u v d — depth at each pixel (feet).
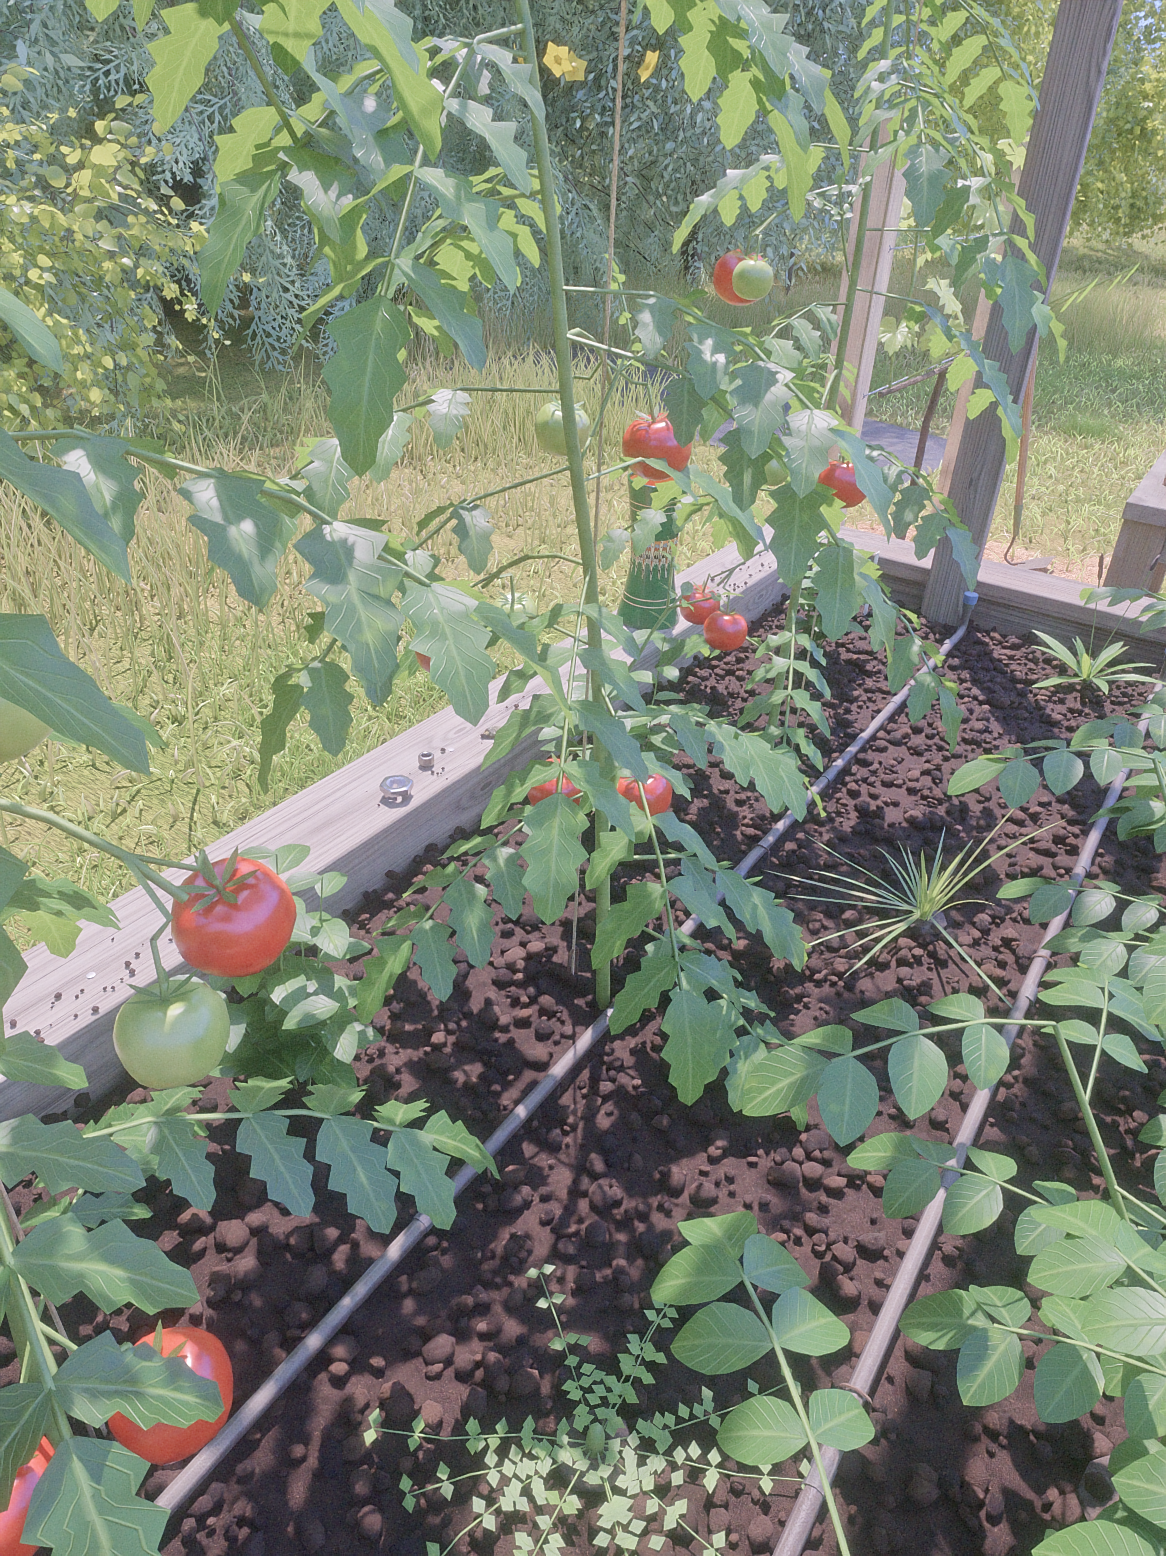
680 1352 1.494
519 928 4.133
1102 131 42.202
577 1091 3.440
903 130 3.357
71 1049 3.164
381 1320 2.753
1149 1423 1.781
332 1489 2.399
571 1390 2.557
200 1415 1.369
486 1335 2.731
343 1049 2.929
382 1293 2.814
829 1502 1.287
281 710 2.624
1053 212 5.614
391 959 2.975
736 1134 3.309
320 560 1.447
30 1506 1.223
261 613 9.846
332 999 3.012
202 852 1.767
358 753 7.984
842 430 2.373
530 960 3.984
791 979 3.955
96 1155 1.477
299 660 9.334
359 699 8.689
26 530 10.286
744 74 2.577
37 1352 1.300
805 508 2.470
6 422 11.941
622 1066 3.525
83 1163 1.457
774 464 4.213
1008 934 4.162
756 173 4.149
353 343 1.814
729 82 2.577
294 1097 3.318
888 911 4.263
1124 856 4.665
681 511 3.506
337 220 1.861
